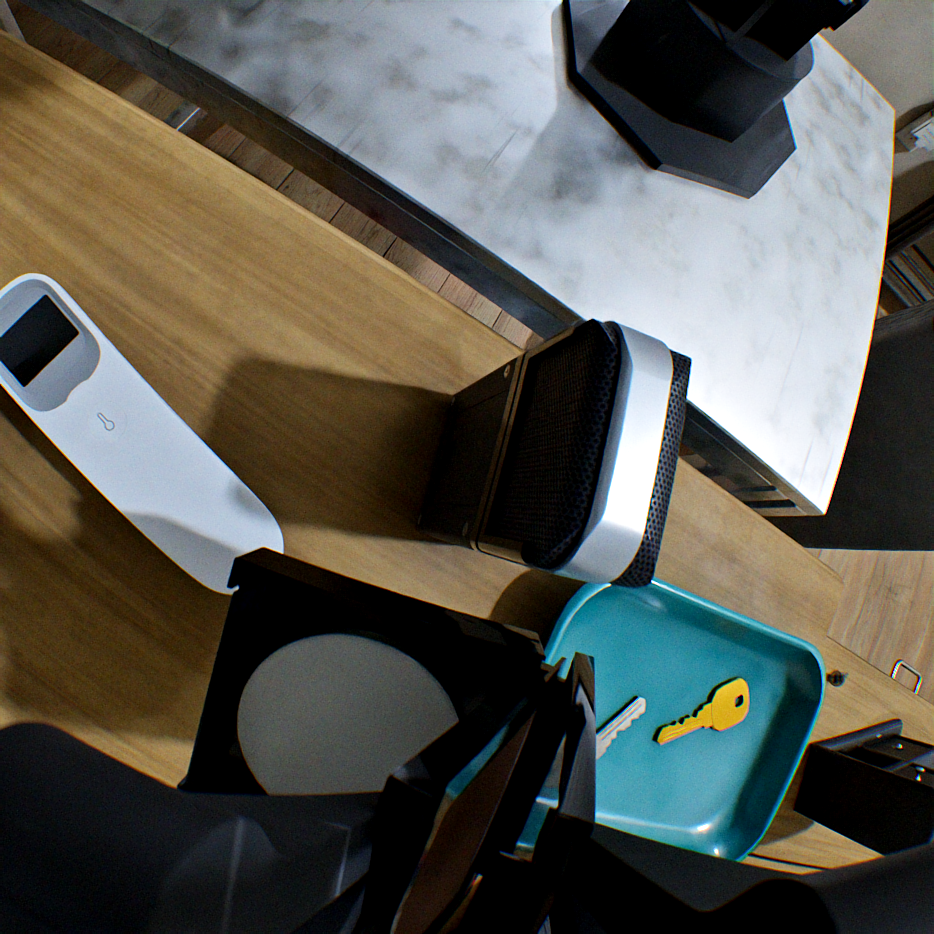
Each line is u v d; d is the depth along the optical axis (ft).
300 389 0.740
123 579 0.644
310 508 0.707
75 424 0.565
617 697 0.690
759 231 1.166
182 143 0.794
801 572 0.805
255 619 0.439
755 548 0.799
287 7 1.087
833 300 1.169
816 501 1.030
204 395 0.717
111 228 0.746
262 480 0.705
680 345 1.049
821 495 1.036
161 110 3.644
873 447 2.380
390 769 0.385
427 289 0.820
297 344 0.754
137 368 0.709
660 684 0.703
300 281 0.775
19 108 0.764
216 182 0.788
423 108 1.075
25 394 0.552
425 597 0.703
